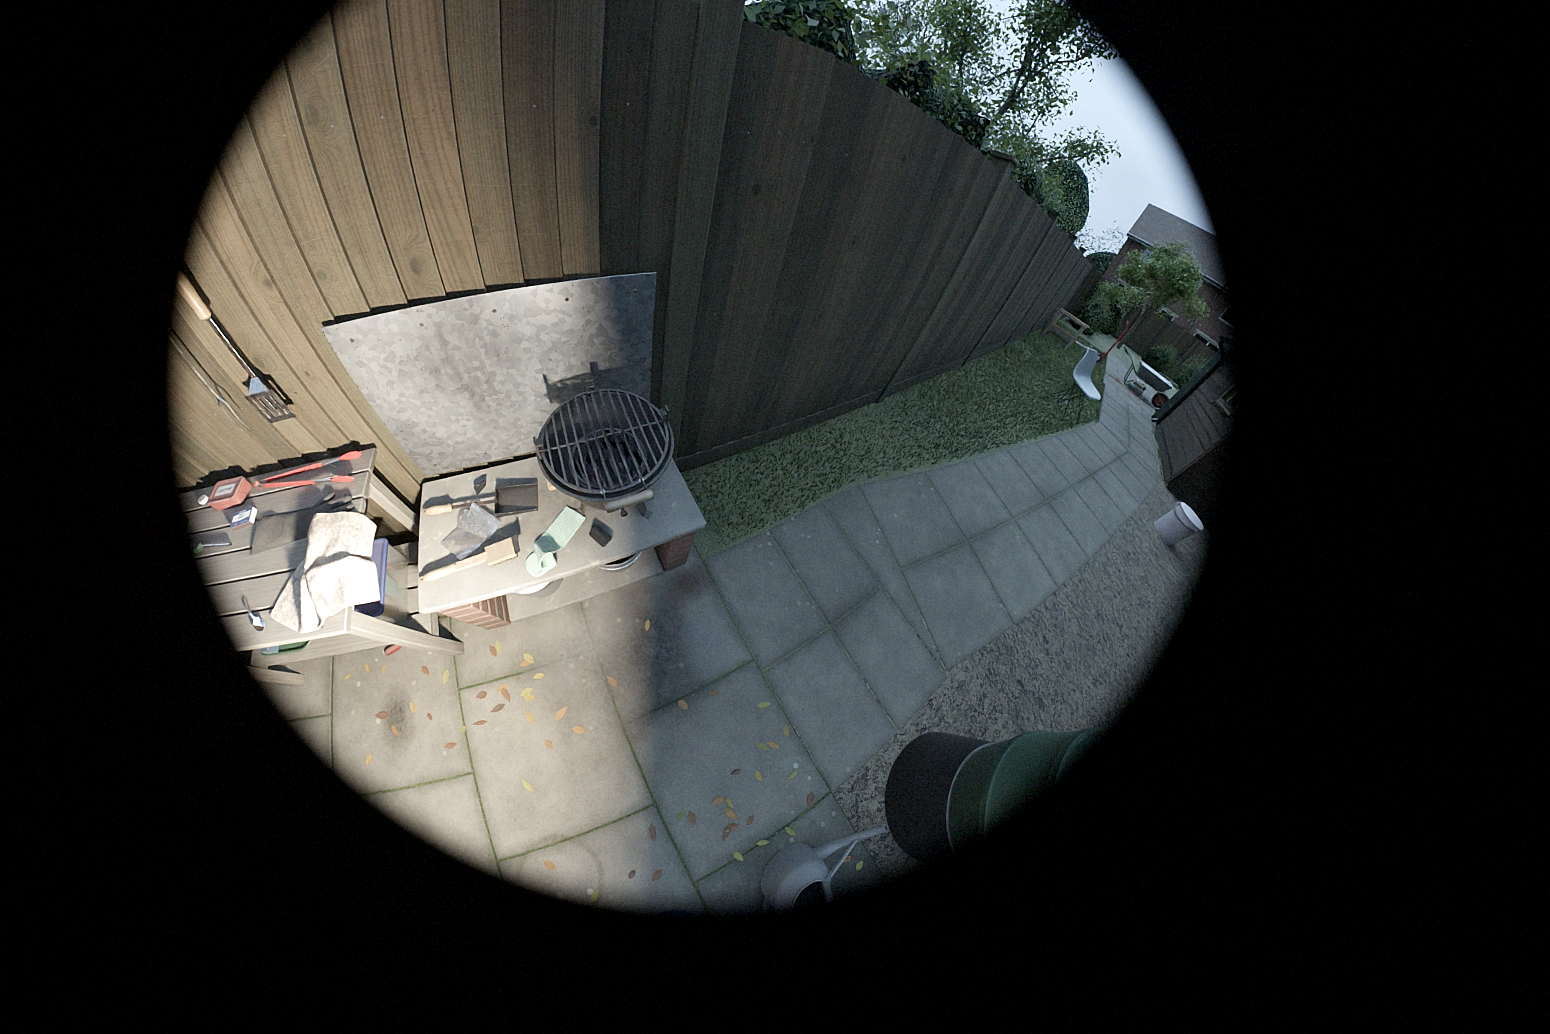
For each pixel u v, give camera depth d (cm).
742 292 105.4
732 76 56.1
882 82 109.1
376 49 27.7
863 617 120.3
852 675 101.3
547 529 89.1
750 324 118.0
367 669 71.4
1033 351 410.8
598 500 67.6
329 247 42.9
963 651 106.0
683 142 64.1
